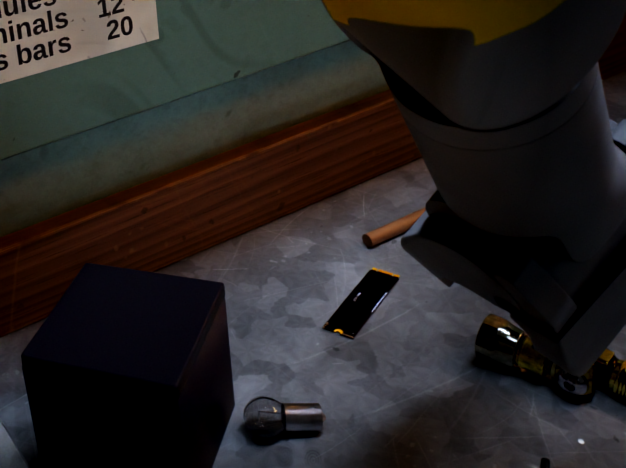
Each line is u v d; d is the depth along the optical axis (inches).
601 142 11.83
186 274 26.56
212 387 19.49
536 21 9.23
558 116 10.82
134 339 18.68
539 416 19.83
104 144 26.20
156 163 27.28
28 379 18.81
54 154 25.49
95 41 24.15
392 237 26.93
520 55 9.44
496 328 21.13
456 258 14.13
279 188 28.31
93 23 23.97
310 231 27.81
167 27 25.16
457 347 22.19
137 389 17.65
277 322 23.98
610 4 9.62
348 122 28.95
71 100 24.34
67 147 25.63
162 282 20.42
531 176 11.60
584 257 13.16
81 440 18.86
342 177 29.51
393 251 26.26
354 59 29.97
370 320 23.56
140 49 24.93
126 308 19.70
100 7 23.94
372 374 21.71
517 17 8.95
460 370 21.45
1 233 25.38
